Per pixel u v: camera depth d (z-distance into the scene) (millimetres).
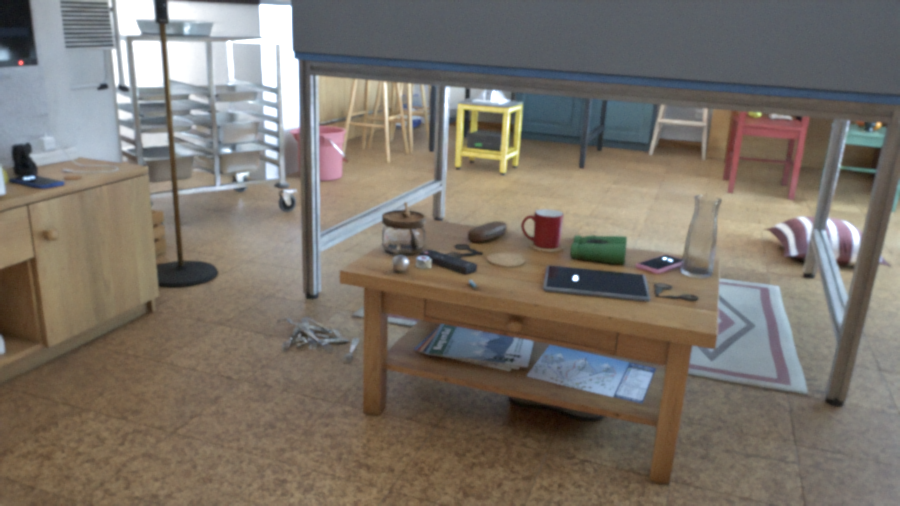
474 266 1854
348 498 1642
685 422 2020
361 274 1812
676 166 5622
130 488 1641
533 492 1693
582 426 1976
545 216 2021
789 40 1910
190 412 1955
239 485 1669
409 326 2548
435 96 5611
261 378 2149
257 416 1951
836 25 1862
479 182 4780
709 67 1999
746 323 2698
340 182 4603
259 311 2617
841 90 1898
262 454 1788
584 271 1869
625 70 2083
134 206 2376
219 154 3653
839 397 2132
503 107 4881
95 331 2350
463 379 1883
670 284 1839
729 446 1914
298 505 1611
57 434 1830
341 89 5860
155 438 1833
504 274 1855
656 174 5293
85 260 2217
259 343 2371
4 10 2132
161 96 3367
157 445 1804
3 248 1948
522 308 1690
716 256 3482
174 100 3738
